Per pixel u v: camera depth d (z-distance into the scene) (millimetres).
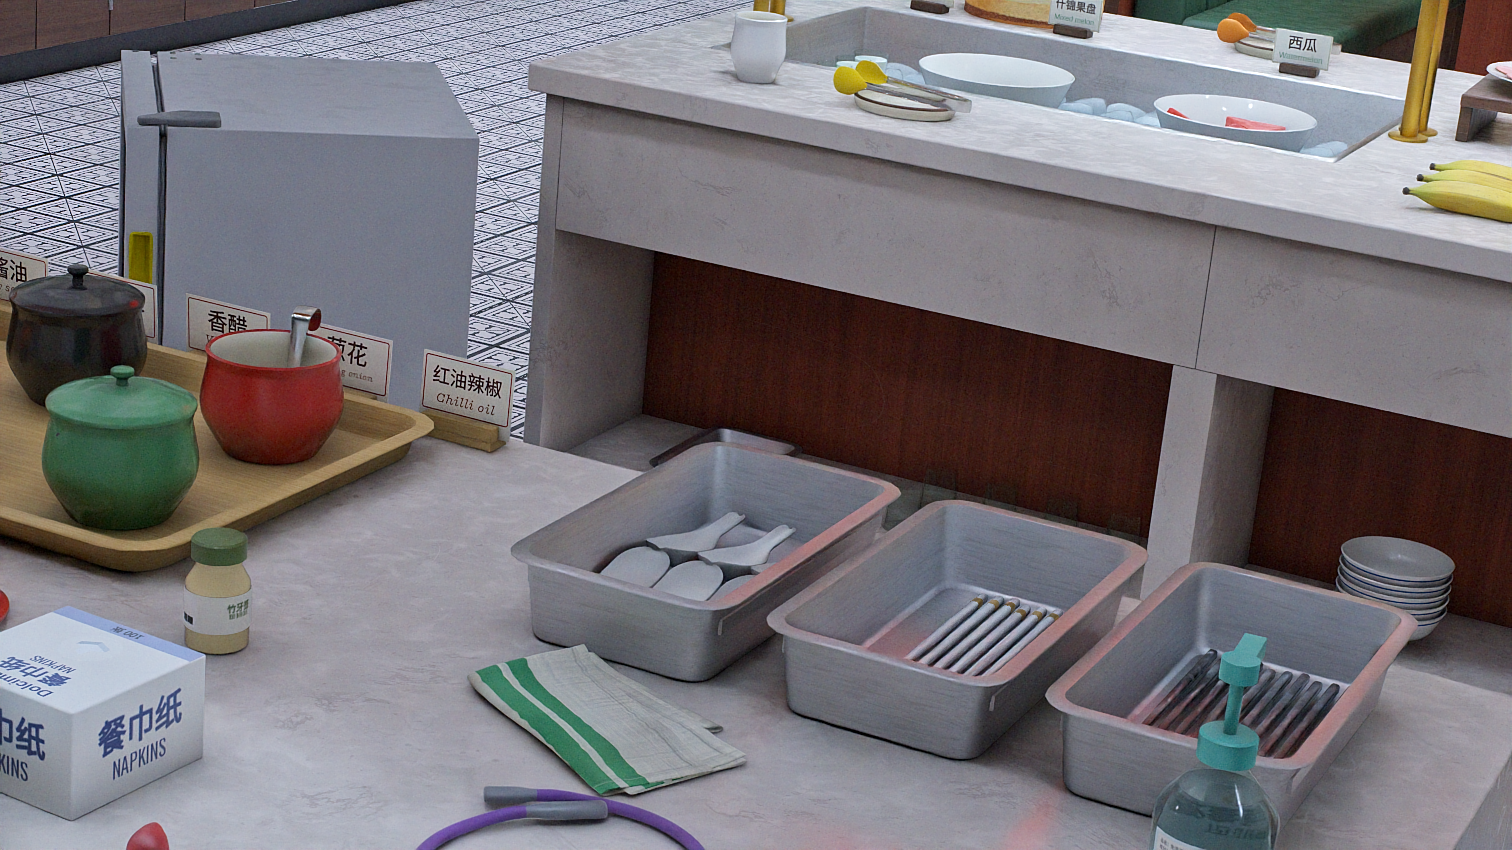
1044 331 3648
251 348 2258
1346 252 3437
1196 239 3521
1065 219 3596
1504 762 1877
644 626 1877
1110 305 3597
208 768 1693
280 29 8578
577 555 1983
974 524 2079
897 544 2001
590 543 1998
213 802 1651
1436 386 3427
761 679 1898
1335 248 3442
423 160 3584
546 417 4056
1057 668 1916
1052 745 1837
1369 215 3426
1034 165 3564
